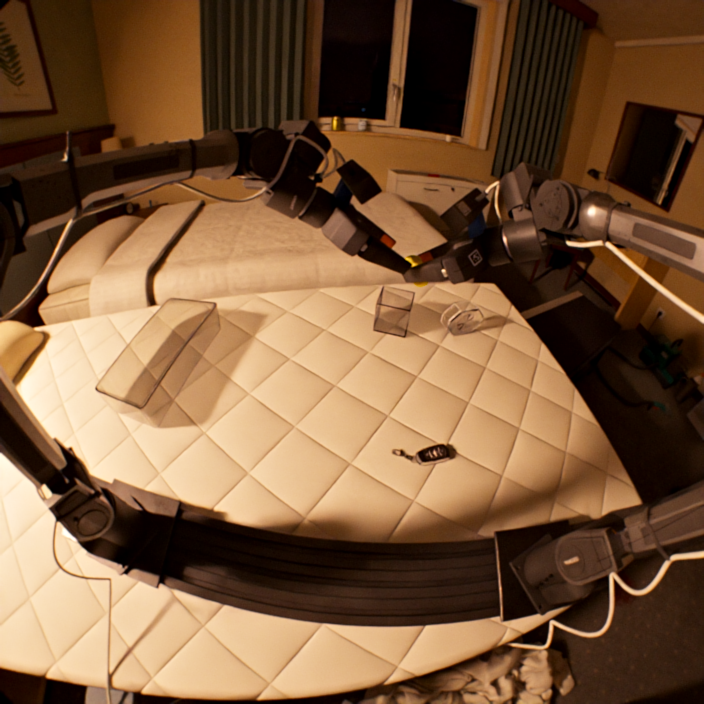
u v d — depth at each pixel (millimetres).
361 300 805
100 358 587
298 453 484
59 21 586
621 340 1902
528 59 1389
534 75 1483
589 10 1004
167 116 1453
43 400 466
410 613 281
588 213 215
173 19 973
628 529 169
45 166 105
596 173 2043
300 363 630
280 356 640
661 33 873
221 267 1038
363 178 310
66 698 313
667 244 141
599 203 203
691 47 784
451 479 462
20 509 286
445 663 246
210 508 393
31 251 848
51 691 309
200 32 1038
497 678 496
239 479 437
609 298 2352
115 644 201
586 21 1071
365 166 2106
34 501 307
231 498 411
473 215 337
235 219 1412
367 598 293
